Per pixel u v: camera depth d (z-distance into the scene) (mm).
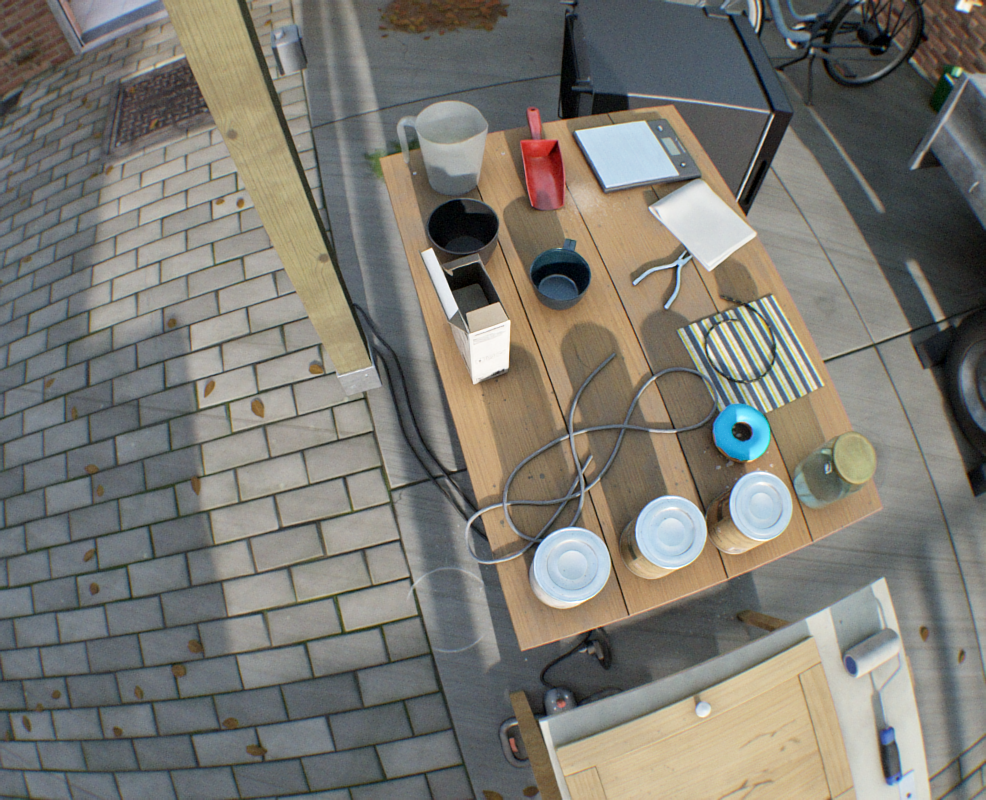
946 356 1834
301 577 1740
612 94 1517
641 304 1067
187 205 2310
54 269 2244
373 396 1943
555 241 1125
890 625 879
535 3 2727
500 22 2661
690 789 798
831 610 904
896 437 1792
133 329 2093
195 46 761
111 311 2132
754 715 836
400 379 1960
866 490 915
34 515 1836
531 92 2439
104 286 2182
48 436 1948
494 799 1466
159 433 1931
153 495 1851
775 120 1506
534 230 1136
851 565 1647
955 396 1750
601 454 970
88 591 1731
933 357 1864
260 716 1581
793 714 828
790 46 2254
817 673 847
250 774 1512
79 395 2006
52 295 2190
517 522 936
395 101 2453
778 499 813
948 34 2257
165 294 2143
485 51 2567
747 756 810
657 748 831
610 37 1613
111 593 1728
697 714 825
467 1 2742
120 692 1603
